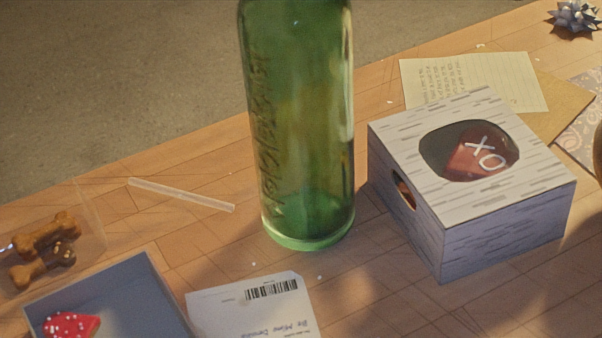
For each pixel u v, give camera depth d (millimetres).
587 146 701
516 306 584
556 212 603
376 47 2404
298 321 585
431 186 589
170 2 2653
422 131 633
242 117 758
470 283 602
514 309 582
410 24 2483
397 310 588
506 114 643
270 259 630
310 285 609
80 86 2343
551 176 589
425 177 596
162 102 2266
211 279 618
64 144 2158
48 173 2077
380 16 2524
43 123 2228
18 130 2212
